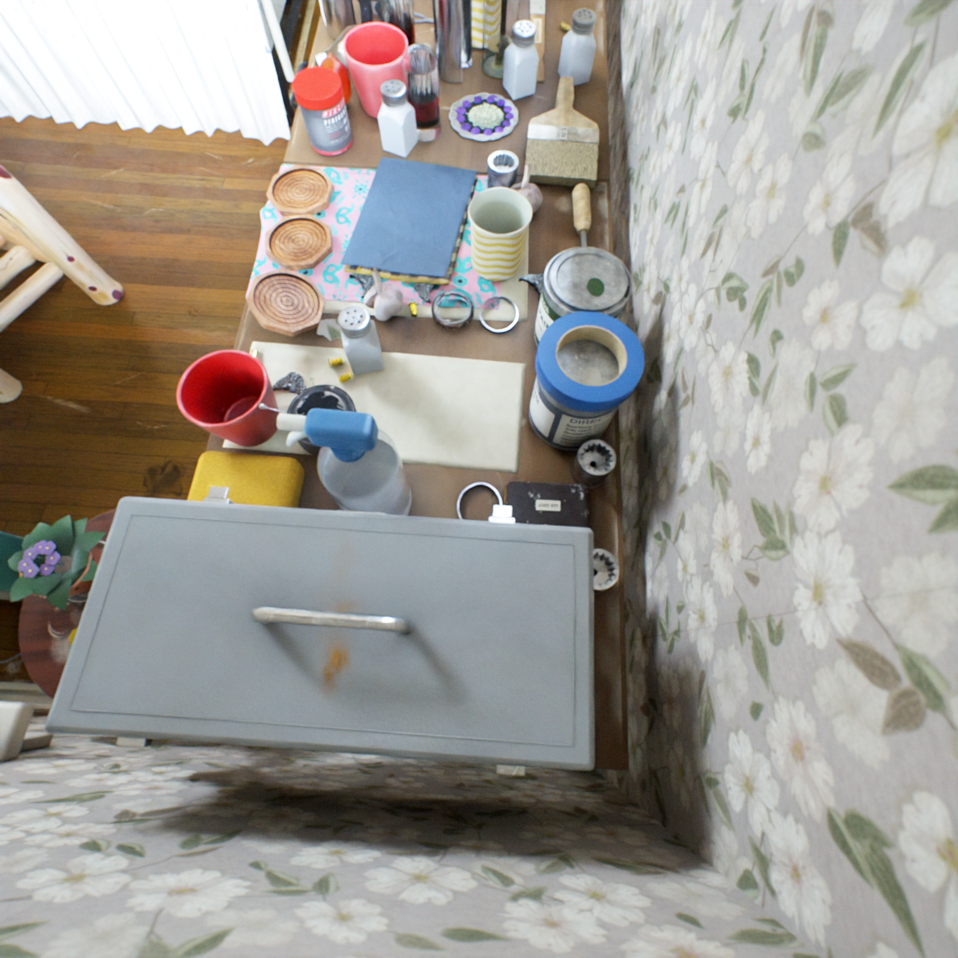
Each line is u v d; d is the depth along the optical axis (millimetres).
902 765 262
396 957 275
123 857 381
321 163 887
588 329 599
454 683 427
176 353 1686
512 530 471
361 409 725
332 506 676
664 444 635
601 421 629
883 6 315
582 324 596
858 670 294
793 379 374
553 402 607
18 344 1694
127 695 422
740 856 404
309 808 527
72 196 1913
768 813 371
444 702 422
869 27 325
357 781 658
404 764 791
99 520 874
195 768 668
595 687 603
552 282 646
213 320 1731
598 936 313
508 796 637
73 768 633
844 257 329
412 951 282
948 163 260
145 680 426
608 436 713
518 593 452
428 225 832
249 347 759
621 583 644
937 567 249
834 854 305
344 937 291
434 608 447
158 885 341
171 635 438
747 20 491
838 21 356
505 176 818
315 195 847
